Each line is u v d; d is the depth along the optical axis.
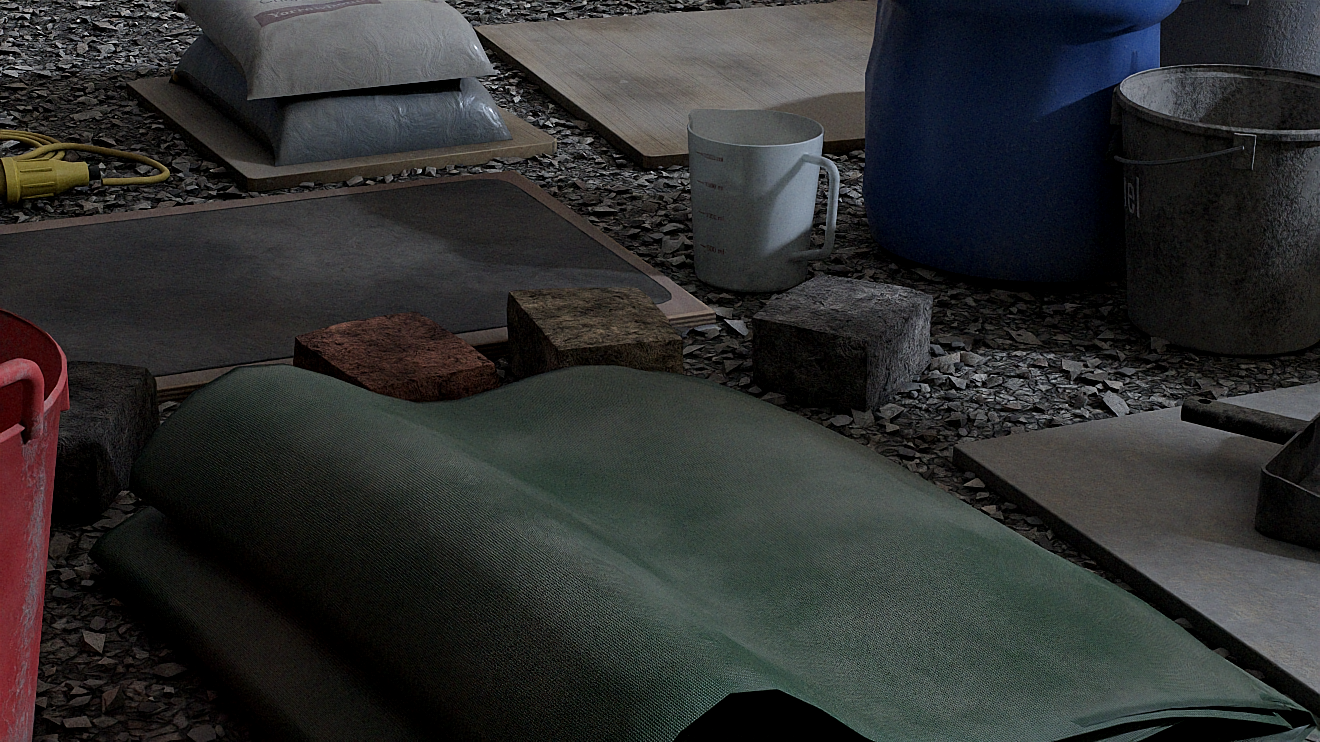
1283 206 2.439
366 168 3.039
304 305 2.547
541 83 3.460
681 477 1.902
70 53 3.608
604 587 1.546
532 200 2.910
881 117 2.745
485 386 2.246
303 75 3.023
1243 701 1.693
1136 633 1.738
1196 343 2.524
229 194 2.958
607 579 1.561
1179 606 1.952
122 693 1.802
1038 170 2.638
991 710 1.608
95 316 2.503
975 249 2.689
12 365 1.481
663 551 1.768
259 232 2.772
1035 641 1.679
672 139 3.177
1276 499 2.049
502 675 1.527
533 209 2.877
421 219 2.831
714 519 1.830
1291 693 1.837
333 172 3.020
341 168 3.024
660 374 2.202
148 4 3.900
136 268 2.646
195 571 1.885
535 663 1.514
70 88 3.416
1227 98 2.652
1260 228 2.449
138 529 1.973
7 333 1.721
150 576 1.907
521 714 1.501
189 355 2.405
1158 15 2.606
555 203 2.905
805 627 1.687
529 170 3.093
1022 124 2.621
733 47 3.657
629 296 2.412
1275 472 2.095
